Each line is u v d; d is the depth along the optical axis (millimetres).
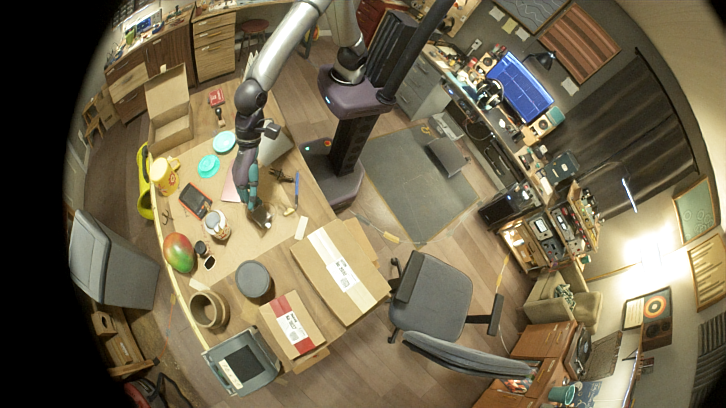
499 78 1773
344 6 414
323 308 538
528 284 2196
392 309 1014
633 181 1392
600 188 1671
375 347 1260
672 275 988
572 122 1634
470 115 1779
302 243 495
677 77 641
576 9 1065
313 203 654
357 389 1058
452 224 2023
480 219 2231
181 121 470
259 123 356
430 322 1051
